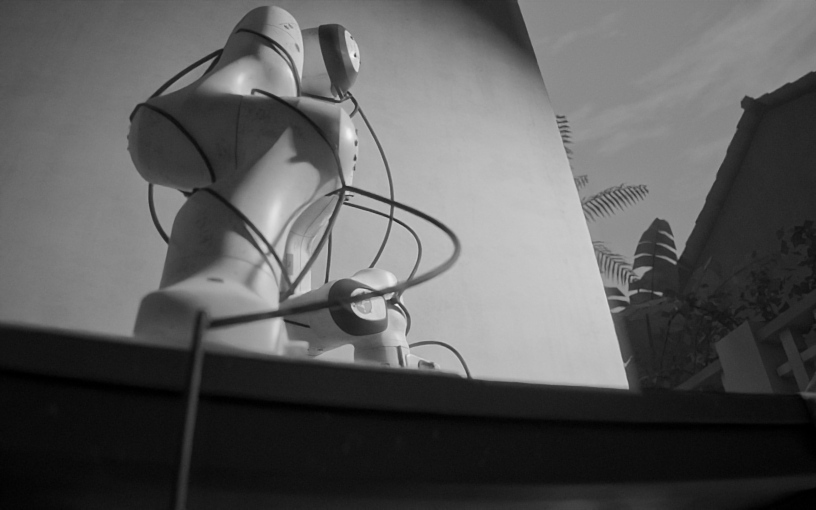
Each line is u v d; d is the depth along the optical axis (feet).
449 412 1.174
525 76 6.968
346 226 4.859
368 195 2.081
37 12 5.248
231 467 1.023
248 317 1.196
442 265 1.489
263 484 1.079
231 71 2.237
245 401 1.096
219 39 5.745
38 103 4.635
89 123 4.677
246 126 2.028
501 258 5.162
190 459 1.010
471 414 1.187
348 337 2.839
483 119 6.220
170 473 1.021
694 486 1.301
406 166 5.464
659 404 1.320
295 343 1.530
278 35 2.492
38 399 0.985
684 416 1.320
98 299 3.862
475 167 5.740
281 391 1.098
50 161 4.355
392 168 5.396
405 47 6.570
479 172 5.716
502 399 1.218
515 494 1.212
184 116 2.011
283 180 1.955
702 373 9.231
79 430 0.978
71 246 4.016
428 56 6.599
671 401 1.335
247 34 2.453
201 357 1.091
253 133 2.019
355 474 1.079
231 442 1.049
